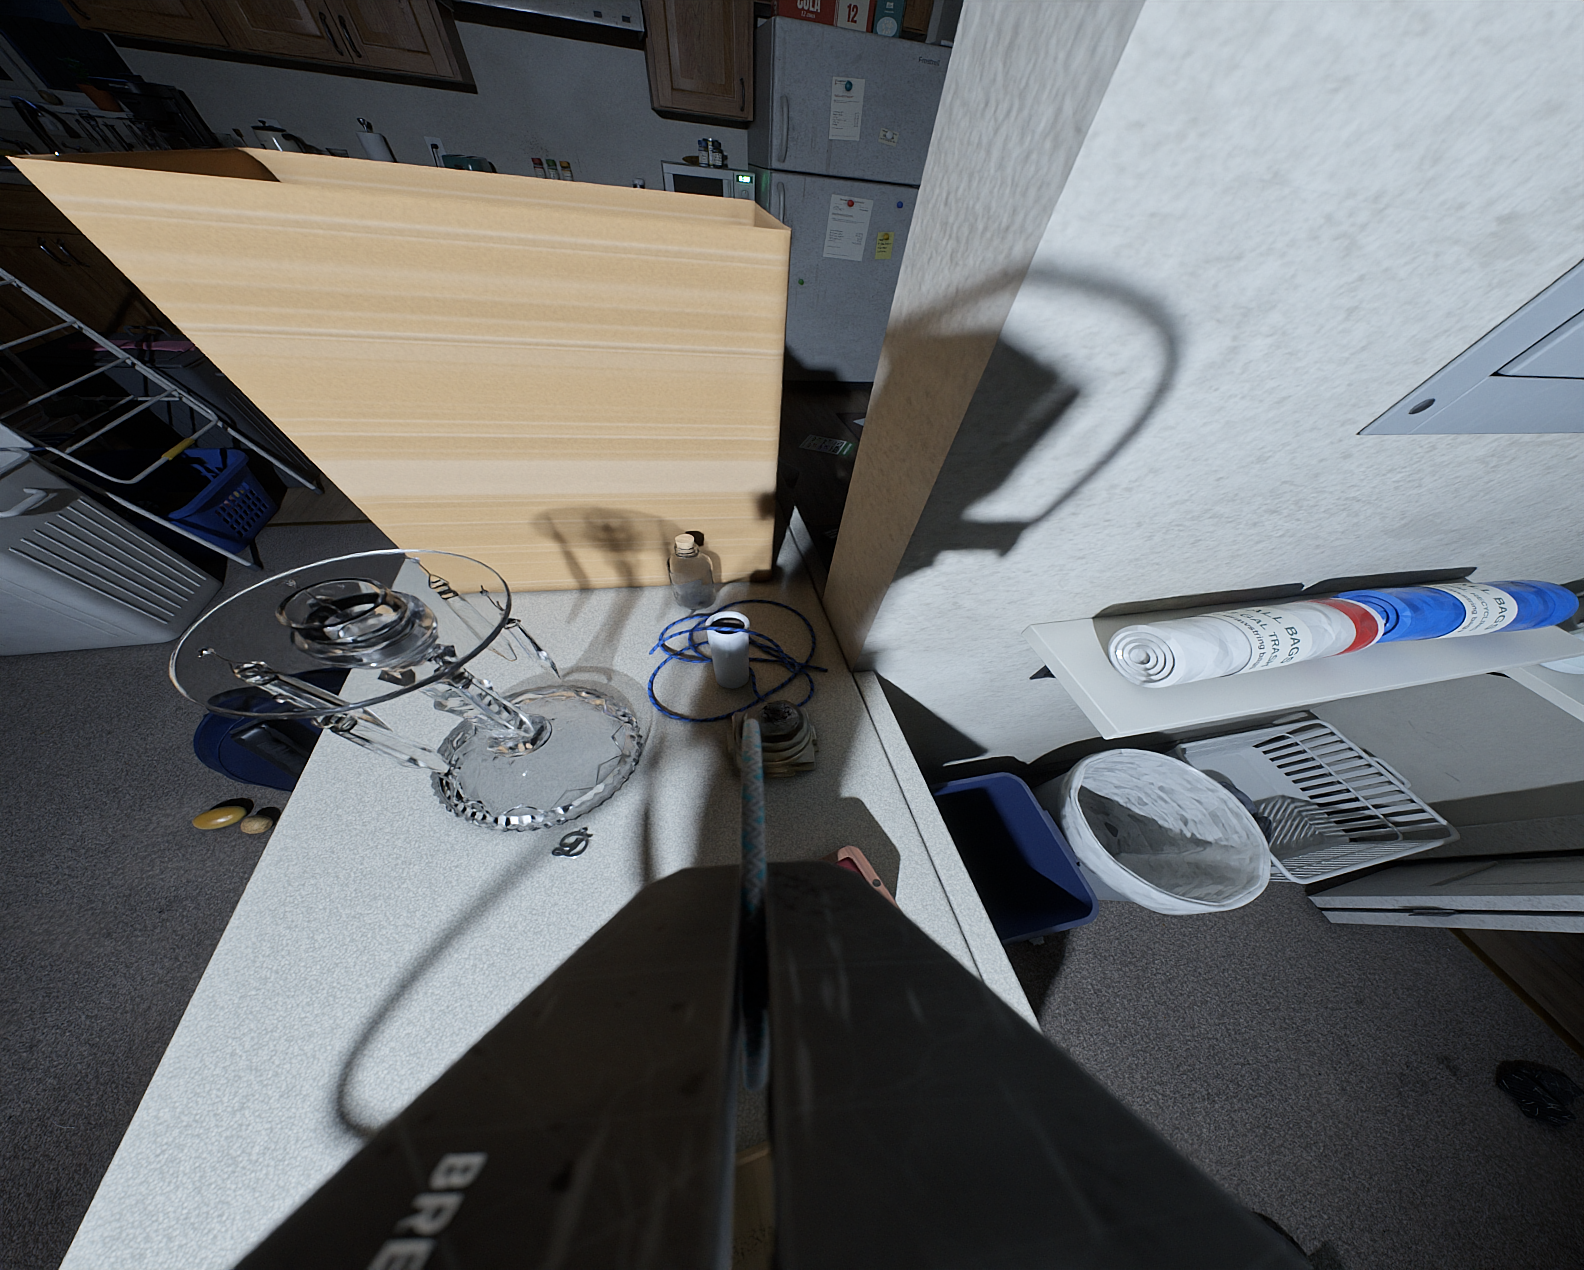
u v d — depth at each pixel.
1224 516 0.314
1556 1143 0.858
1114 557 0.334
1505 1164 0.832
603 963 0.057
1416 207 0.160
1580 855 0.926
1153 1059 0.890
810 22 1.812
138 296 2.204
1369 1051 0.928
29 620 1.175
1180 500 0.287
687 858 0.302
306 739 0.957
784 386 3.165
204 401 1.580
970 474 0.232
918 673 0.462
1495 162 0.153
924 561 0.292
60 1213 0.665
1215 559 0.368
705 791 0.334
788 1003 0.051
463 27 2.035
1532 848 0.966
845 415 2.944
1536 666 0.600
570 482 0.353
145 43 1.924
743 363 0.294
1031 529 0.284
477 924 0.267
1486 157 0.151
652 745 0.355
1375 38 0.121
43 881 0.931
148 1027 0.802
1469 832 1.046
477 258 0.230
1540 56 0.131
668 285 0.251
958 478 0.233
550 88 2.226
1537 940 1.105
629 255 0.238
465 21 2.023
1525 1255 0.760
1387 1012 0.977
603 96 2.279
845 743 0.371
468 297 0.243
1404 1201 0.790
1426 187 0.155
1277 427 0.246
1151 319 0.178
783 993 0.052
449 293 0.240
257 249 0.215
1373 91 0.130
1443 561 0.471
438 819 0.305
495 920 0.269
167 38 1.779
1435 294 0.193
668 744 0.357
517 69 2.160
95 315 2.233
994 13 0.150
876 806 0.337
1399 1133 0.848
